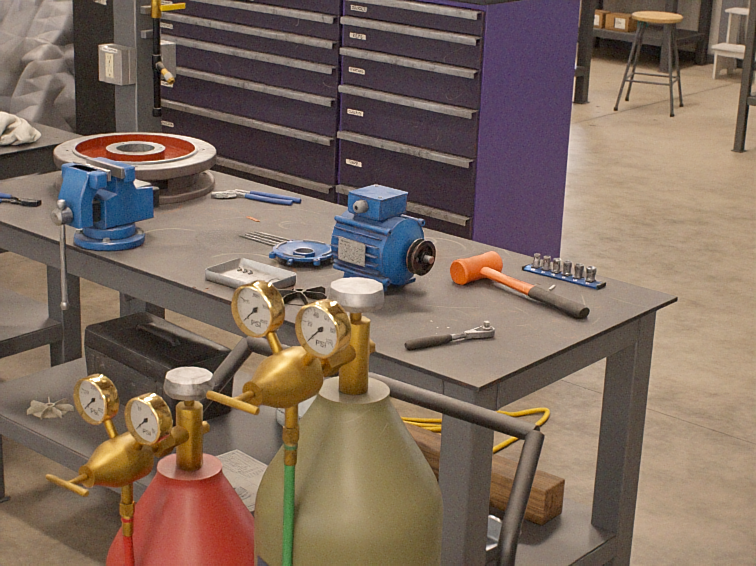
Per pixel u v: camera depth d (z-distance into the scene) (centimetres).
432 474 167.1
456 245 337.6
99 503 390.2
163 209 357.8
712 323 547.3
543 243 540.7
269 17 543.8
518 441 438.6
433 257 297.0
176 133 593.7
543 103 518.2
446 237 343.6
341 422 160.1
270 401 149.4
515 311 294.8
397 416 164.4
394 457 161.0
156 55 412.7
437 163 505.4
